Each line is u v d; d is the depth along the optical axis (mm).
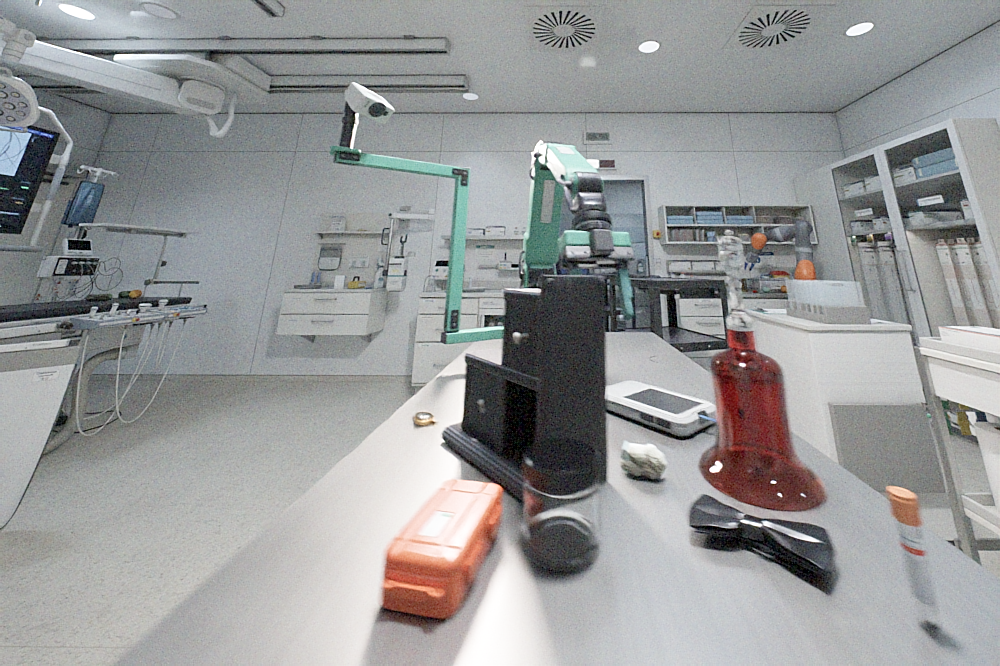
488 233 4124
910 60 3531
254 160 4590
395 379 3909
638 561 327
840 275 3708
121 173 4556
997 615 277
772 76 3832
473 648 252
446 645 254
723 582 305
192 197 4467
